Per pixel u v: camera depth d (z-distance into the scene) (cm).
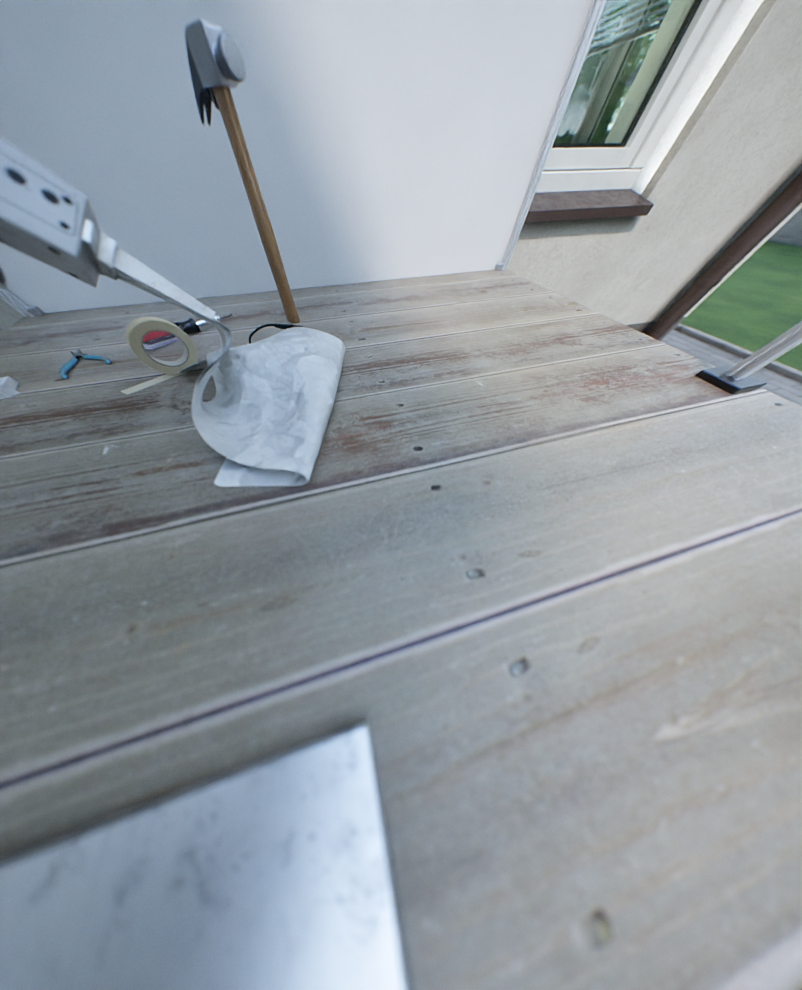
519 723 14.7
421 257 69.4
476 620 18.1
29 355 45.2
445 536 22.2
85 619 18.4
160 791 13.3
